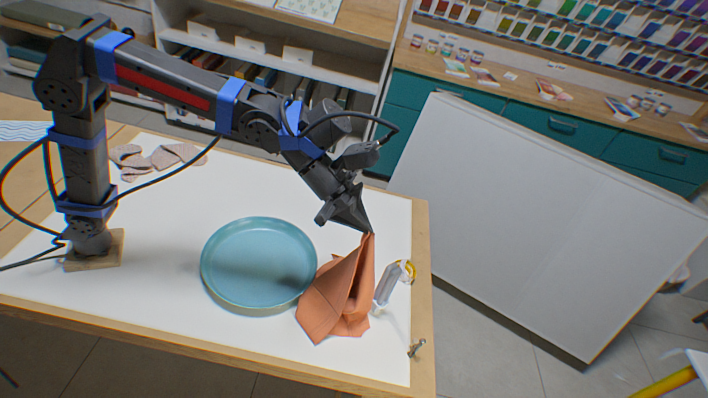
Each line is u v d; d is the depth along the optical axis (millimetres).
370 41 1784
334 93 2317
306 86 2151
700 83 2080
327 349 697
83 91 467
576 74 2172
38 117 993
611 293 1499
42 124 975
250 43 2009
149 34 2180
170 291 714
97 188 603
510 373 1615
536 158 1486
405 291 833
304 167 576
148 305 685
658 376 1769
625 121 1921
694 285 2160
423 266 899
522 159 1508
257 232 858
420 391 677
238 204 918
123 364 1318
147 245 777
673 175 2076
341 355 694
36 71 2361
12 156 875
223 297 709
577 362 1729
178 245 794
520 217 1567
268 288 756
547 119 1957
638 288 1456
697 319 2063
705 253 2143
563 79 2200
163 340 647
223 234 820
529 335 1782
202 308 703
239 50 2016
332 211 561
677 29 1957
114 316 658
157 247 779
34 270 687
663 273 1409
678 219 1349
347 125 548
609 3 1921
